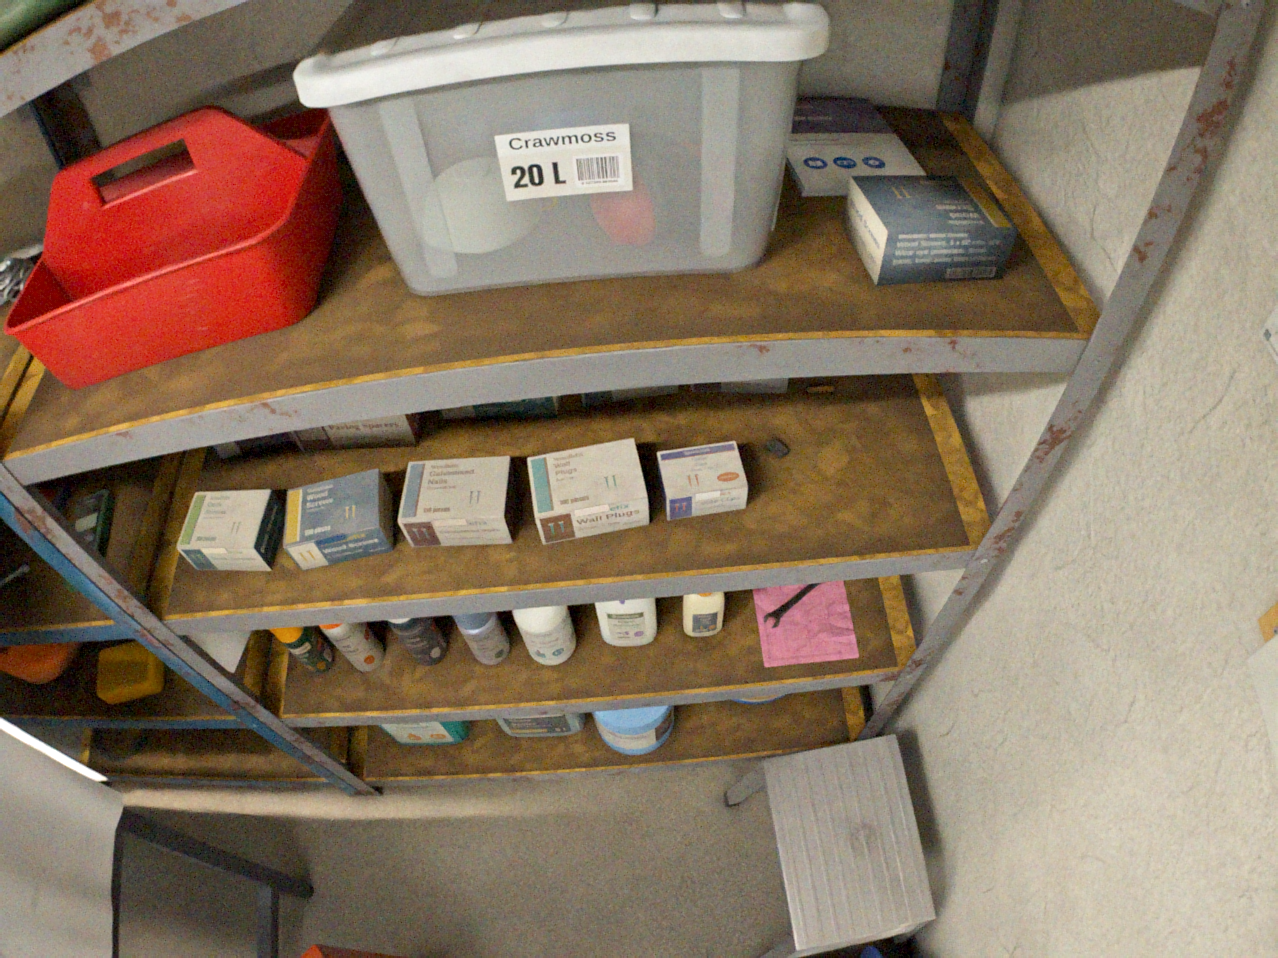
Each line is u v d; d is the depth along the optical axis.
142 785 1.737
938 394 1.083
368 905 1.613
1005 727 1.083
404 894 1.630
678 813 1.727
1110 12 0.537
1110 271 0.687
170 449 0.635
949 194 0.630
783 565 0.948
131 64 0.626
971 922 1.204
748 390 1.082
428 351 0.620
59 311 0.529
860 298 0.641
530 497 1.006
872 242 0.634
